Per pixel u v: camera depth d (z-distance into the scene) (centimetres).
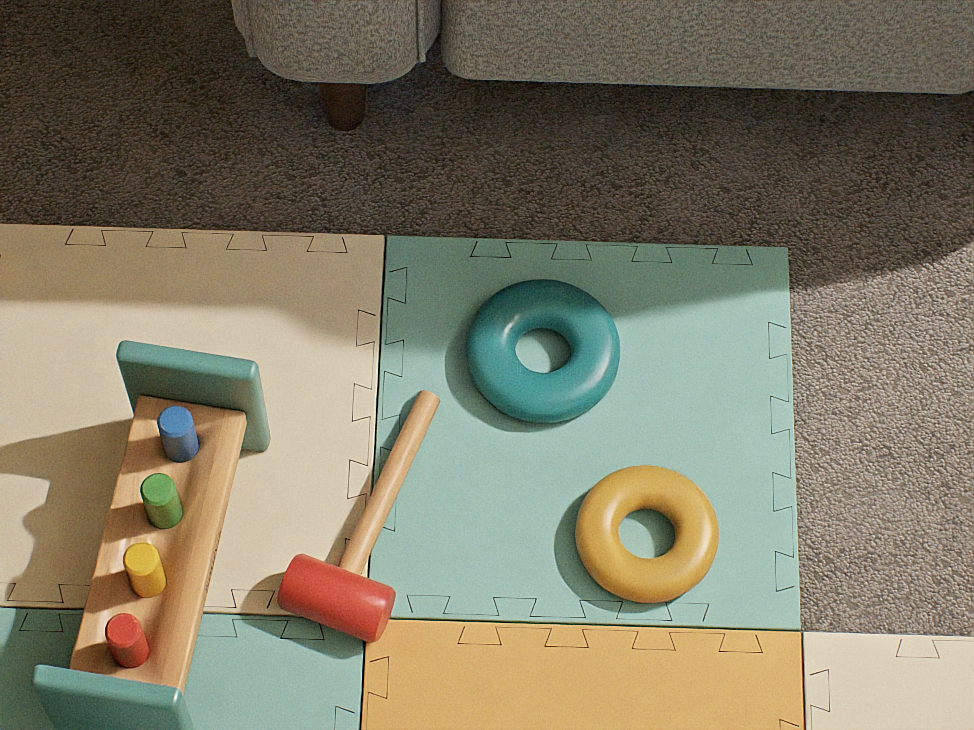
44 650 147.8
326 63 145.7
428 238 161.0
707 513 149.9
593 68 149.0
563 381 153.6
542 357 157.2
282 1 139.8
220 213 162.8
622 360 157.2
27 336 157.3
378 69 146.3
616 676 147.6
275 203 163.2
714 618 149.4
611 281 159.8
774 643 148.7
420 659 147.9
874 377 158.0
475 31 145.6
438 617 149.1
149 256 160.1
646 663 148.0
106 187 163.6
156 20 169.6
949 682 147.7
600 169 164.7
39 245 160.4
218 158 164.7
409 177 164.2
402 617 149.2
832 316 160.0
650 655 148.2
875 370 158.2
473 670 147.6
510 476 153.4
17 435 154.2
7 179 163.7
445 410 155.4
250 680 147.1
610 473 153.6
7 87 167.0
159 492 141.0
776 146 165.8
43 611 148.9
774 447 154.6
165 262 159.9
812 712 146.7
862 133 166.3
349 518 152.0
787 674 147.8
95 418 154.8
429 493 152.8
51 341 157.2
